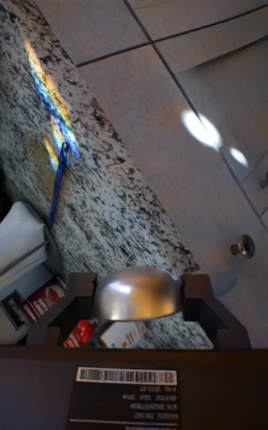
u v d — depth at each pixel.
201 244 0.369
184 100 0.427
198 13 0.512
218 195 0.408
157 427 0.087
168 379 0.099
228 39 0.537
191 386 0.097
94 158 0.297
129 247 0.335
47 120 0.333
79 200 0.374
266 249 0.427
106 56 0.379
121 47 0.394
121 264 0.374
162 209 0.310
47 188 0.438
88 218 0.381
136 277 0.130
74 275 0.150
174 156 0.387
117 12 0.410
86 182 0.336
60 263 0.564
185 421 0.089
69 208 0.412
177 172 0.382
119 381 0.098
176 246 0.306
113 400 0.093
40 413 0.090
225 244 0.389
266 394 0.095
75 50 0.354
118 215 0.318
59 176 0.362
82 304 0.143
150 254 0.307
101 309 0.130
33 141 0.391
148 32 0.430
